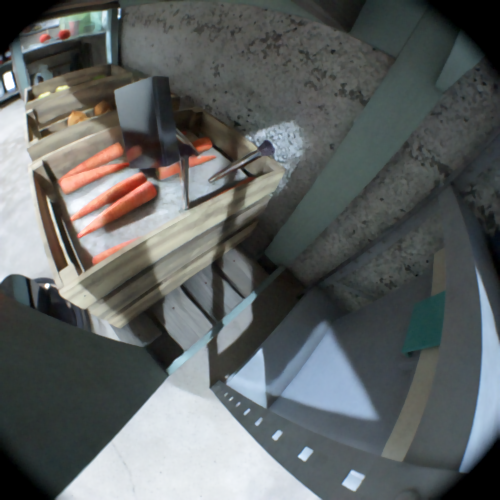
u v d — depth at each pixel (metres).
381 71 0.227
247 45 0.347
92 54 0.862
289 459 0.101
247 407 0.235
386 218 0.390
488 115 0.130
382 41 0.157
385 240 0.401
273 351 0.503
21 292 0.305
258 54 0.350
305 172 0.485
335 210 0.412
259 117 0.472
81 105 0.474
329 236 0.544
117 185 0.324
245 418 0.209
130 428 0.375
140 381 0.190
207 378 0.510
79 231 0.289
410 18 0.101
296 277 0.745
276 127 0.458
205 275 0.537
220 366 0.537
